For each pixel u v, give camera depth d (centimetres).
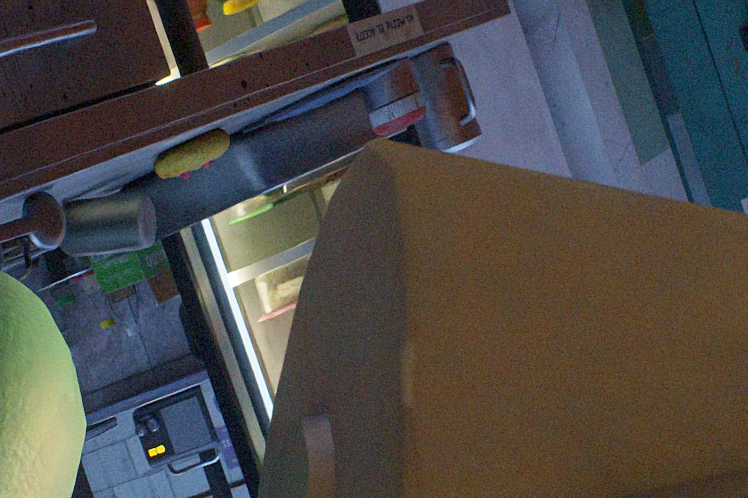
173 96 147.2
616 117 381.8
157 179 194.1
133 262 360.5
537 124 365.0
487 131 345.7
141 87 146.4
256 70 158.4
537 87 369.5
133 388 446.8
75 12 139.7
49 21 136.8
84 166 135.5
